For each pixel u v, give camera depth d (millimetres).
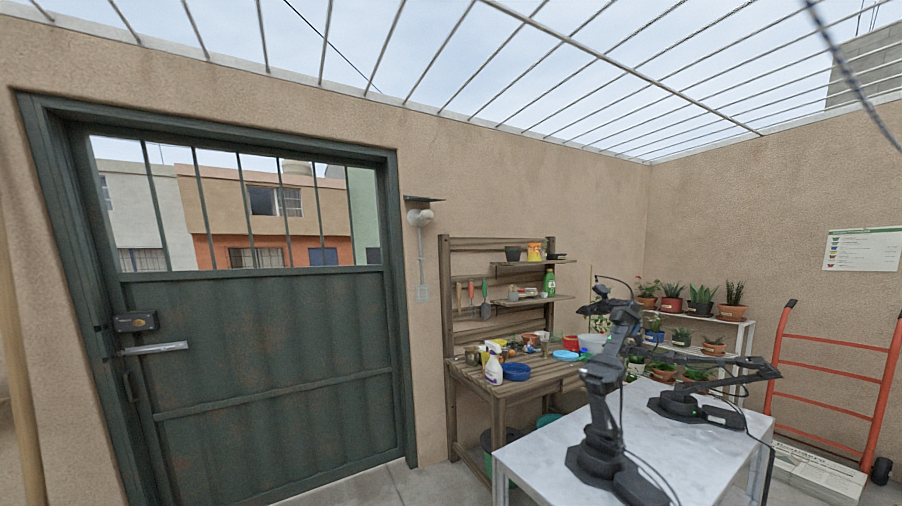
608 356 828
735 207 1781
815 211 1513
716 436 1024
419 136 1299
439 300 1461
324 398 1374
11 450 848
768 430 1087
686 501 760
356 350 1416
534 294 1581
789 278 1620
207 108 950
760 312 1739
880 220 1349
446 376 1503
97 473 943
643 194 2168
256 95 1006
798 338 1504
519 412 1850
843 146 1414
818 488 1298
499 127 1491
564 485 822
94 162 938
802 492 1341
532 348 1524
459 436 1642
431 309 1447
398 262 1353
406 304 1400
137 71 865
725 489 808
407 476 1496
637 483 772
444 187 1390
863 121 1358
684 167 1983
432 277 1425
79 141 900
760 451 1154
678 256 2076
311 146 1129
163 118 919
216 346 1147
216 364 1155
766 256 1689
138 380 1041
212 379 1155
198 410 1138
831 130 1439
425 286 1407
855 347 1453
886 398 1282
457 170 1411
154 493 1086
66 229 854
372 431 1525
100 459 942
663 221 2133
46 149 816
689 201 1981
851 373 1373
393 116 1233
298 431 1338
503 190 1557
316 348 1327
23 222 802
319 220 1257
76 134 895
